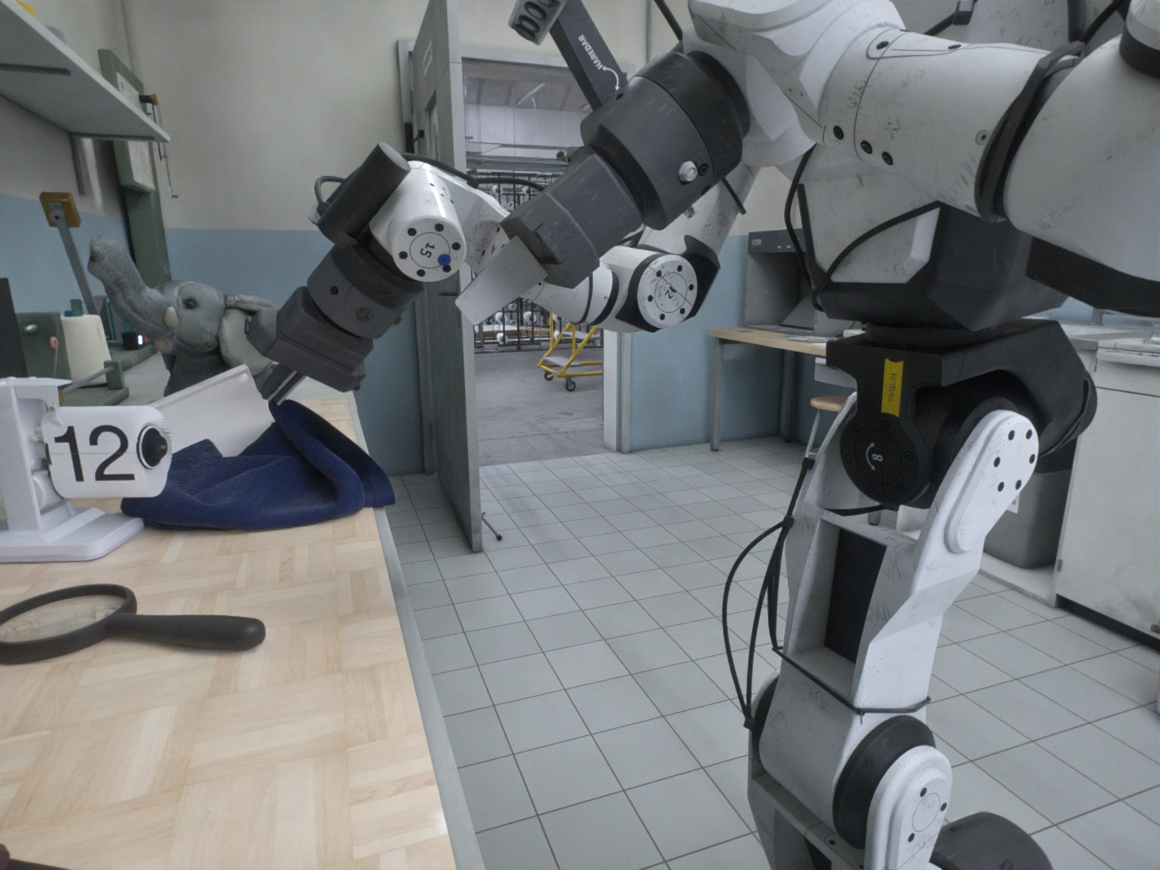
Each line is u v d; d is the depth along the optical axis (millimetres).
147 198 2635
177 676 413
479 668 2004
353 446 734
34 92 1627
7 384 556
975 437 628
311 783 327
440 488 3605
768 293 4228
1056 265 328
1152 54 257
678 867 1345
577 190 416
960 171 322
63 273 1952
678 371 4298
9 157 1676
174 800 318
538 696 1873
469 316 456
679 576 2582
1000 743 1687
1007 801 1508
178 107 3105
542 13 414
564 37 426
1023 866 943
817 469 744
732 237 4216
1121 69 274
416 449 3833
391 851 289
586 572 2619
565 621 2263
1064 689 1899
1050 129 288
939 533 621
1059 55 296
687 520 3141
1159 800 1513
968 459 622
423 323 3636
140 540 616
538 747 1677
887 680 683
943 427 645
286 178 3314
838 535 744
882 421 667
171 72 3068
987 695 1872
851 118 371
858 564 724
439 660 2045
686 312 755
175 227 3203
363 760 342
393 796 319
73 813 311
